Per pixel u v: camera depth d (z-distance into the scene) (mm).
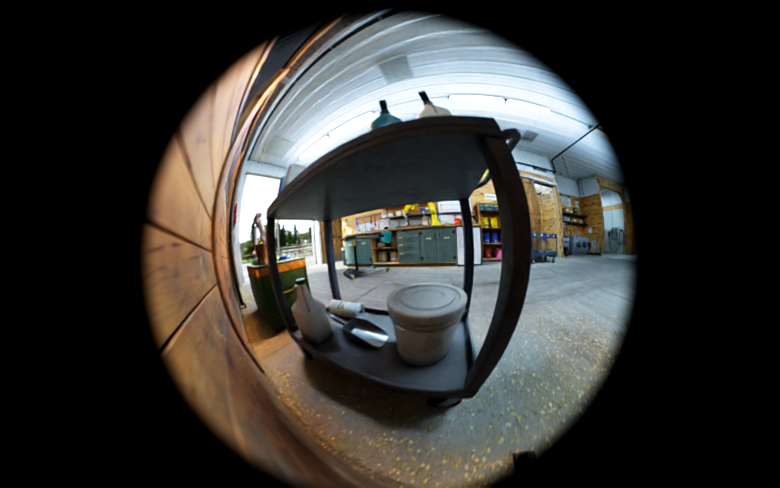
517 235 113
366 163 225
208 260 120
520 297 117
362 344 477
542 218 2237
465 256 506
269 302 626
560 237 1411
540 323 369
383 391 344
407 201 552
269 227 392
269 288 647
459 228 2469
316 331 446
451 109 1194
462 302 312
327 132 1868
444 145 155
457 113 1265
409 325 306
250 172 1505
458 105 1018
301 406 180
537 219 1795
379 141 161
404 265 3123
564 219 1504
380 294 1558
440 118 113
